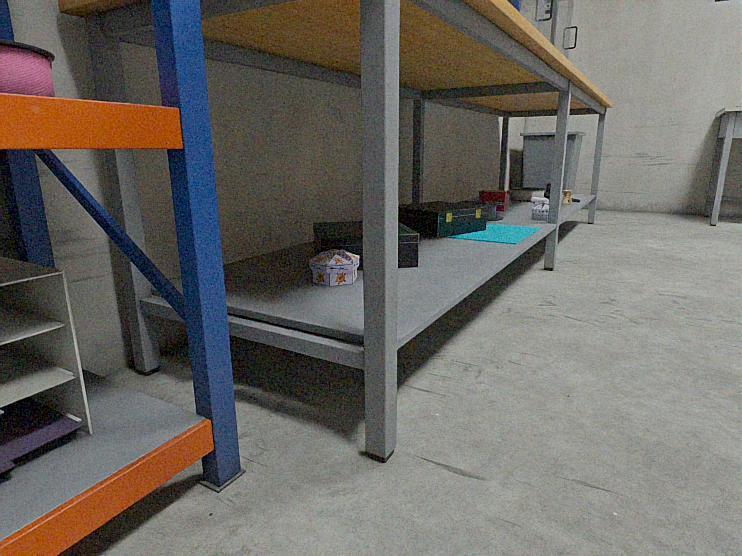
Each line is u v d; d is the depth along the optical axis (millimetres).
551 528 639
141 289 1034
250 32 1050
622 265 2070
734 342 1245
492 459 781
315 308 916
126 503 581
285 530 638
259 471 756
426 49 1240
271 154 1458
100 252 1037
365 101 643
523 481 729
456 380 1049
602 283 1796
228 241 1351
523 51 1207
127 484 579
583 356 1167
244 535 630
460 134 2811
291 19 948
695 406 938
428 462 775
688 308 1511
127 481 579
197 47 588
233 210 1353
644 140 3672
